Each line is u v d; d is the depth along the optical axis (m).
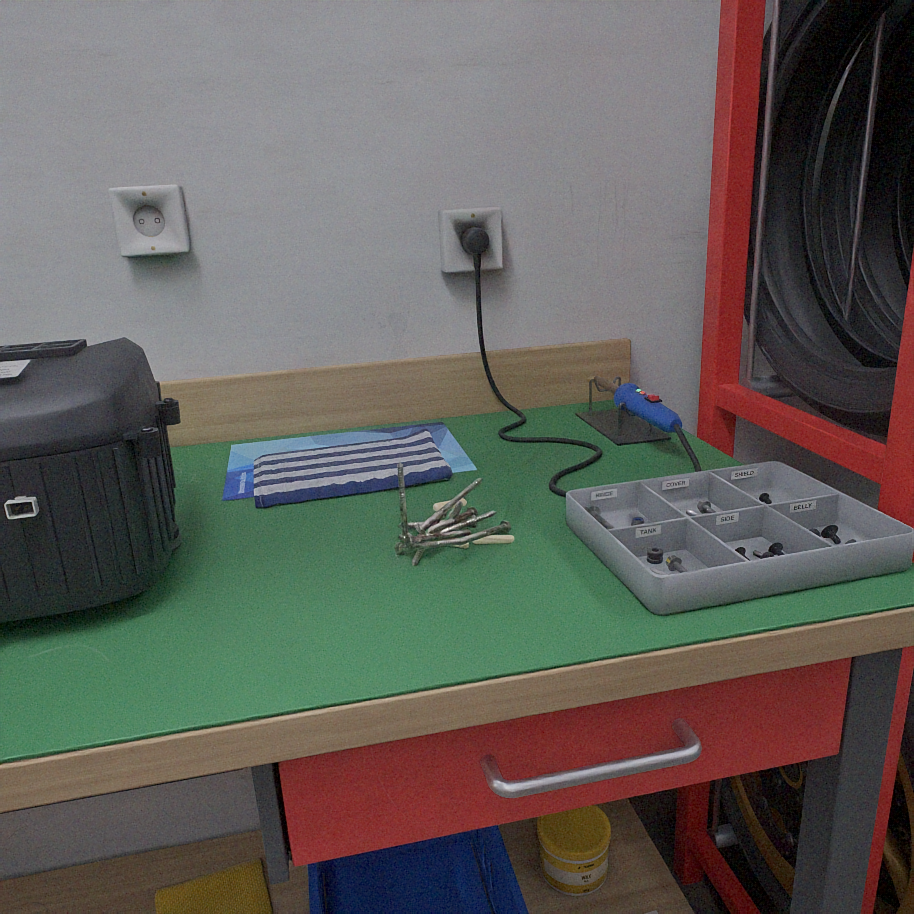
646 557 0.697
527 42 1.051
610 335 1.206
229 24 0.972
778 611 0.609
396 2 1.003
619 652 0.568
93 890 1.214
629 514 0.786
